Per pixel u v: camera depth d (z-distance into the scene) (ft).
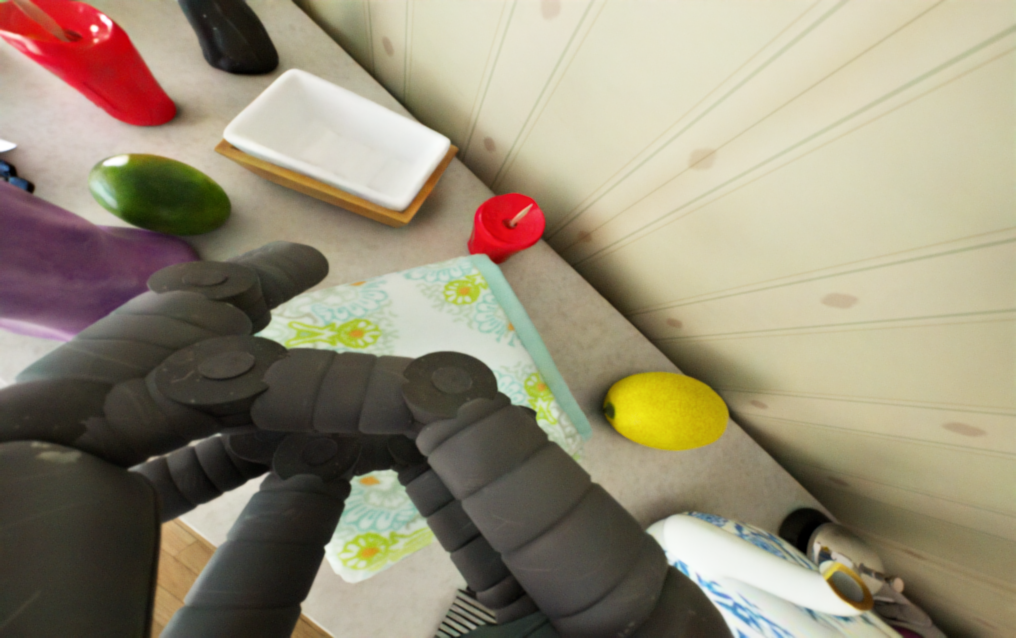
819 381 0.735
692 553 0.601
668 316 0.908
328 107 0.707
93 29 0.553
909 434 0.685
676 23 0.440
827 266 0.544
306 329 0.575
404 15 0.725
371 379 0.168
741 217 0.576
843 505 1.045
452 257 0.842
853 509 1.025
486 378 0.189
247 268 0.214
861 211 0.461
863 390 0.678
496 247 0.710
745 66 0.427
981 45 0.310
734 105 0.465
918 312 0.508
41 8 0.533
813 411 0.818
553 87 0.623
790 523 0.957
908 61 0.343
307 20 0.870
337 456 0.231
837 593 0.394
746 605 0.539
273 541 0.184
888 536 1.011
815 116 0.420
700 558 0.587
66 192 0.628
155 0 0.761
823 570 0.413
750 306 0.705
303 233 0.743
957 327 0.490
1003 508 0.671
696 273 0.733
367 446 0.244
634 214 0.723
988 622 1.007
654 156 0.596
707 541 0.580
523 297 0.878
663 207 0.662
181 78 0.739
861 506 0.986
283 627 0.167
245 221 0.712
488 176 0.966
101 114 0.675
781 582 0.464
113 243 0.495
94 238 0.446
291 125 0.687
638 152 0.610
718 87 0.462
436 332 0.639
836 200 0.470
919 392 0.603
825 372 0.706
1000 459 0.598
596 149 0.663
